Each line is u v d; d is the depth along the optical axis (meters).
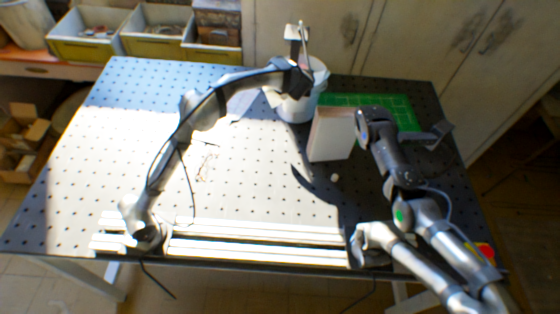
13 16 1.482
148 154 1.071
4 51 1.612
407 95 1.338
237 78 0.608
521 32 1.324
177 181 1.012
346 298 1.649
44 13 1.578
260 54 1.488
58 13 1.739
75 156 1.049
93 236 0.846
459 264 0.473
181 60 1.614
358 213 0.980
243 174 1.044
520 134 2.469
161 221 0.862
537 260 1.833
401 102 1.304
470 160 2.108
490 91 1.601
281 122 1.198
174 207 0.969
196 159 1.070
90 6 1.643
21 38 1.580
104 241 0.846
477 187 2.133
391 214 0.984
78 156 1.049
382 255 0.827
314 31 1.373
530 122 2.424
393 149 0.667
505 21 1.287
